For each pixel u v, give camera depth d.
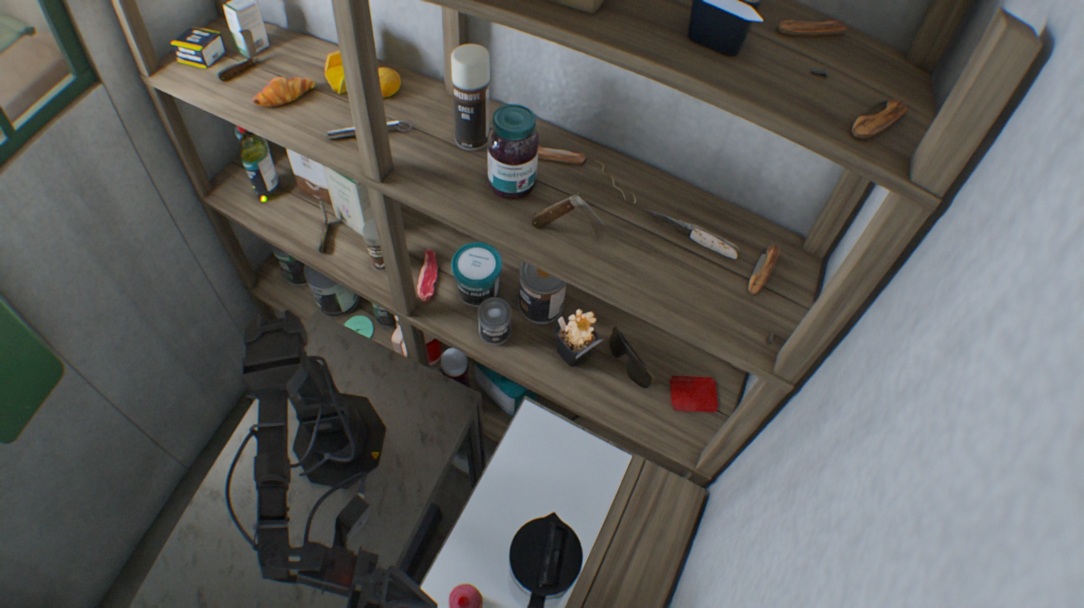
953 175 0.467
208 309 1.674
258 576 1.005
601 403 1.206
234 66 1.090
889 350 0.528
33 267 1.014
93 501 1.399
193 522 1.042
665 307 0.859
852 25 0.682
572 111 1.042
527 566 0.793
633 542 1.060
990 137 0.435
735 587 0.688
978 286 0.384
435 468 1.171
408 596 0.672
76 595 1.393
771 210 0.980
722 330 0.845
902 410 0.446
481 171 0.984
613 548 1.051
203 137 1.394
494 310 1.227
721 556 0.827
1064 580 0.187
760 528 0.706
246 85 1.088
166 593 0.953
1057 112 0.321
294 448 1.152
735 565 0.735
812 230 0.926
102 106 1.052
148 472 1.618
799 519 0.583
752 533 0.730
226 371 1.868
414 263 1.364
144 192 1.270
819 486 0.569
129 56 1.066
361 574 0.588
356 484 1.134
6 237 0.921
